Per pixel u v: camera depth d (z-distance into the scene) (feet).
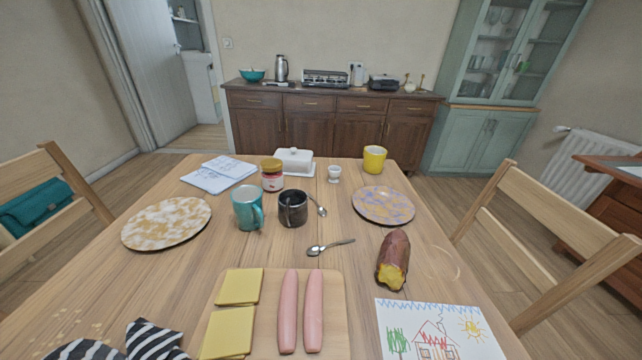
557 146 6.409
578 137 5.553
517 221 5.999
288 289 1.315
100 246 1.652
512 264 4.743
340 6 6.127
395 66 7.014
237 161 2.795
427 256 1.759
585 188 5.387
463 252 4.943
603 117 5.425
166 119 8.670
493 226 2.519
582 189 5.445
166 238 1.713
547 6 5.883
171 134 9.003
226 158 2.864
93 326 1.208
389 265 1.465
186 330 1.218
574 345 3.468
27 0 4.829
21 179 1.938
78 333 1.177
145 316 1.265
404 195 2.381
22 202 4.175
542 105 6.852
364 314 1.348
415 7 6.231
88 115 6.192
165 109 8.590
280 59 6.157
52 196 4.612
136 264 1.543
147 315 1.271
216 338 1.112
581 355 3.356
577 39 5.998
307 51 6.662
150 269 1.517
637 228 3.819
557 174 5.999
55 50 5.368
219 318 1.192
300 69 6.913
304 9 6.119
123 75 6.864
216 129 10.532
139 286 1.417
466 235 5.413
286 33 6.392
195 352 1.095
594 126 5.591
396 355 1.177
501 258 4.865
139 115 7.533
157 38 8.021
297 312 1.244
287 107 6.063
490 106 6.573
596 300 4.148
